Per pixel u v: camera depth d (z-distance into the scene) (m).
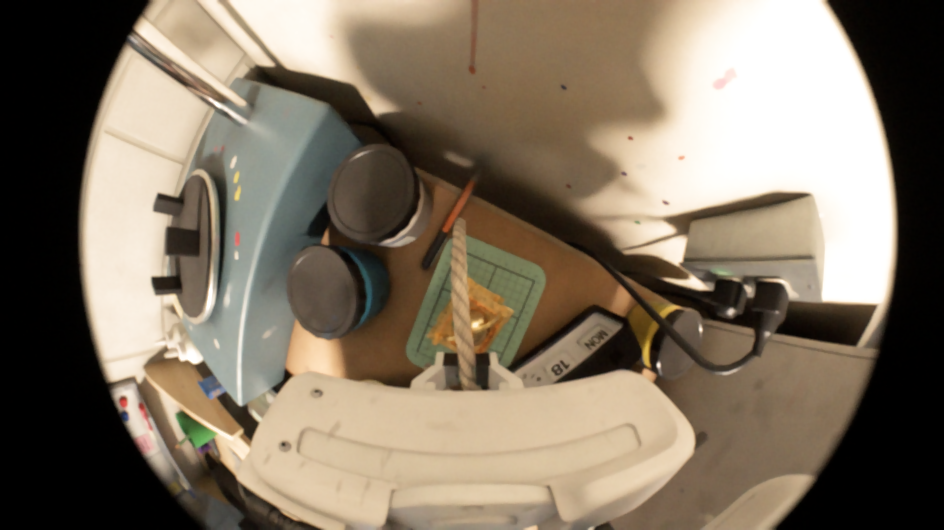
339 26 0.111
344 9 0.092
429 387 0.106
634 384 0.090
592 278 0.284
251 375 0.150
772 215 0.067
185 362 0.139
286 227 0.179
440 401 0.089
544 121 0.151
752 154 0.062
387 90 0.197
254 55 0.168
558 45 0.086
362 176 0.190
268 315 0.180
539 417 0.080
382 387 0.092
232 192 0.147
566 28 0.074
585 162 0.173
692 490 0.079
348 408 0.073
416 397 0.089
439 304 0.266
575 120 0.134
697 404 0.172
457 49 0.115
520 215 0.439
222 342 0.129
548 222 0.391
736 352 0.158
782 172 0.050
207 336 0.125
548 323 0.275
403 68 0.152
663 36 0.051
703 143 0.084
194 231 0.109
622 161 0.145
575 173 0.198
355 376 0.250
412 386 0.105
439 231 0.271
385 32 0.113
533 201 0.329
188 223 0.116
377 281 0.229
